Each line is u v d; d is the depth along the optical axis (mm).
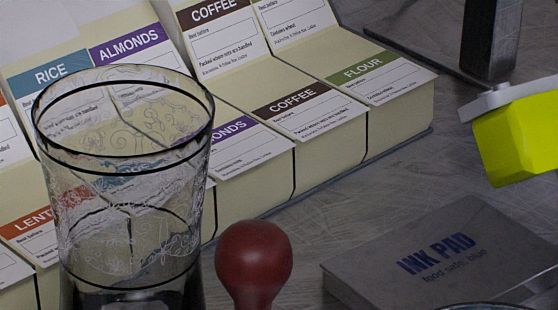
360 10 972
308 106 789
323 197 791
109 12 798
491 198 789
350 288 702
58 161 576
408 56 837
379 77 814
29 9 769
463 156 824
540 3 971
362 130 796
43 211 708
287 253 590
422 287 700
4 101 746
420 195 792
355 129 792
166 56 804
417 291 698
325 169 787
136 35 800
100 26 792
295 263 742
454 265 715
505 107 447
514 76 890
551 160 444
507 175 455
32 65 756
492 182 466
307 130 768
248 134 765
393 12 970
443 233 737
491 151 460
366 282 704
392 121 811
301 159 771
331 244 755
